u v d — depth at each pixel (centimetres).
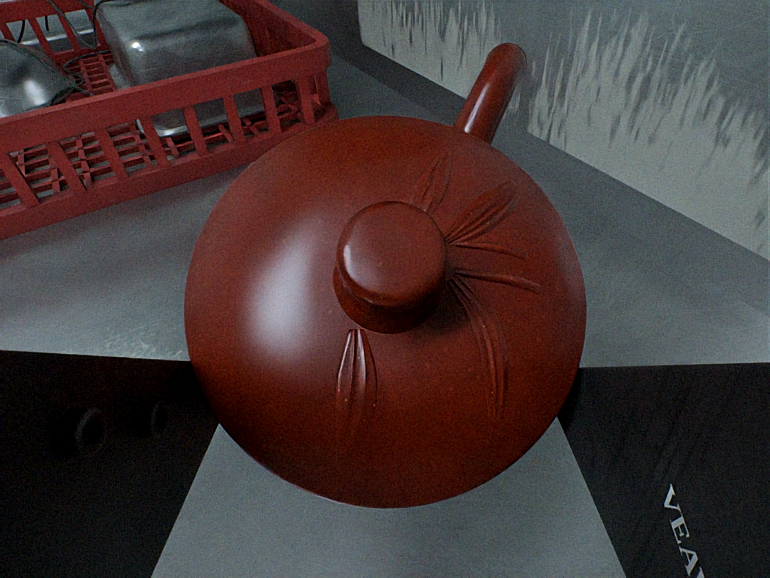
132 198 50.2
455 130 10.7
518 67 11.9
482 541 25.0
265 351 8.7
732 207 33.7
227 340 8.9
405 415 8.4
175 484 8.8
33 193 45.6
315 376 8.5
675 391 6.7
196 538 25.9
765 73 29.0
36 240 45.9
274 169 9.9
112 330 37.1
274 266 8.9
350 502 8.8
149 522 7.8
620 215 42.3
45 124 42.6
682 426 6.5
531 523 25.5
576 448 10.2
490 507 26.2
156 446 8.0
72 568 5.9
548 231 9.8
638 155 38.4
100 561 6.5
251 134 59.4
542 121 45.7
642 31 34.3
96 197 48.3
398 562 24.5
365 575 24.2
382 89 67.1
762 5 27.8
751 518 5.3
